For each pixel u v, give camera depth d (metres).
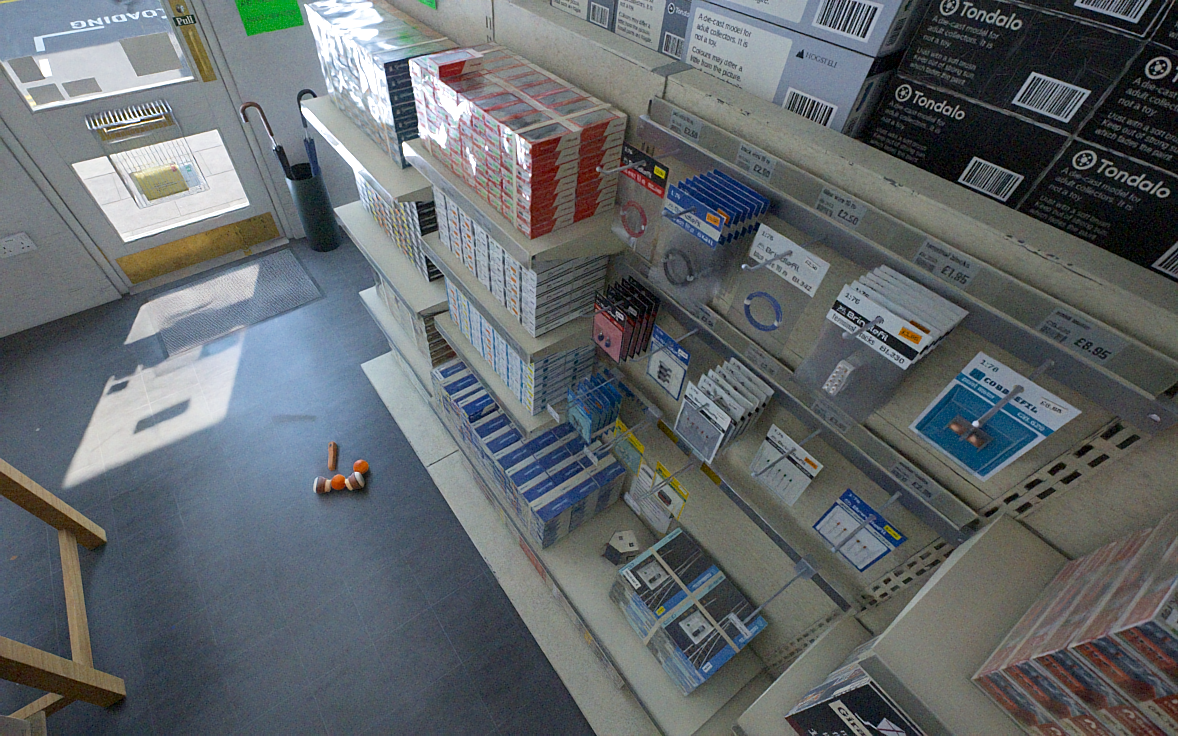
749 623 1.170
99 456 2.301
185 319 2.843
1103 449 0.537
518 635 1.847
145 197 2.706
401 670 1.775
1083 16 0.501
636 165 0.769
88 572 1.978
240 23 2.474
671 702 1.230
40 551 2.029
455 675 1.766
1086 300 0.500
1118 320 0.488
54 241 2.620
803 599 1.058
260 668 1.775
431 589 1.946
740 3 0.728
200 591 1.936
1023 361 0.565
